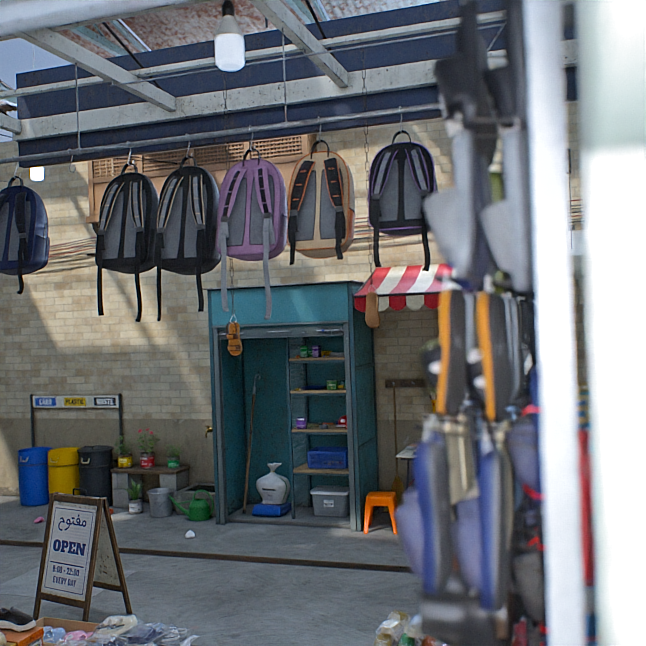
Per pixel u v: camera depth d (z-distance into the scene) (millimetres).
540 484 1554
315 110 4250
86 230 8882
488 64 1776
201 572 6093
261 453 8185
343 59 4195
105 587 5304
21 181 3714
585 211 996
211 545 6843
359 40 3679
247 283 8245
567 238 1151
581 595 1151
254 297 7412
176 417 8538
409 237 7677
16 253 3618
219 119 4436
